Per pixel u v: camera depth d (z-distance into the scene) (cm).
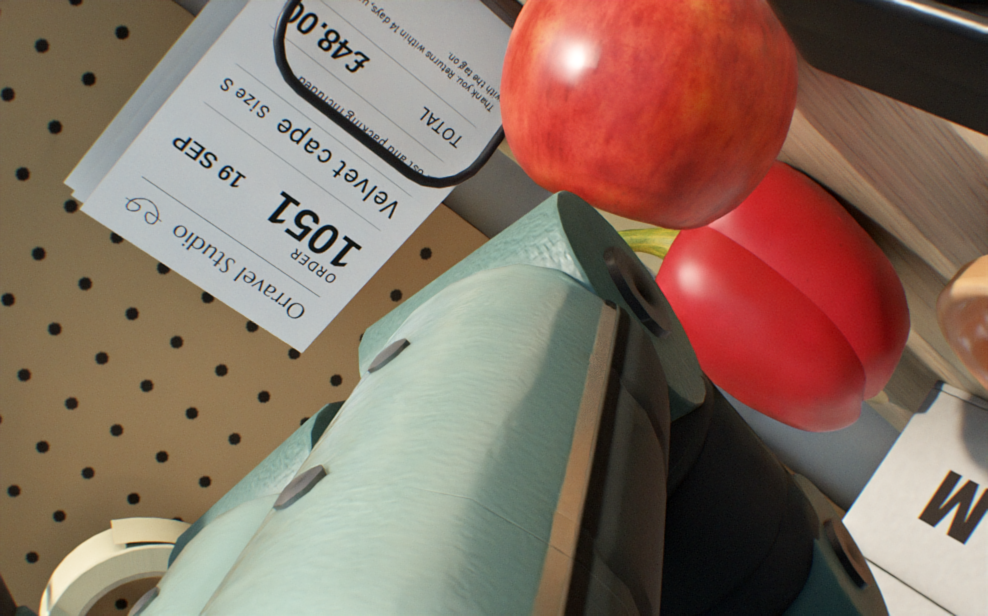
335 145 42.7
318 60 40.8
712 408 6.5
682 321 36.5
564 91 25.3
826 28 13.0
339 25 40.4
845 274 35.3
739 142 25.1
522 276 5.5
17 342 50.7
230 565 5.4
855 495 74.2
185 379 54.1
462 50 42.0
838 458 72.8
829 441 72.2
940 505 47.4
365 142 40.4
